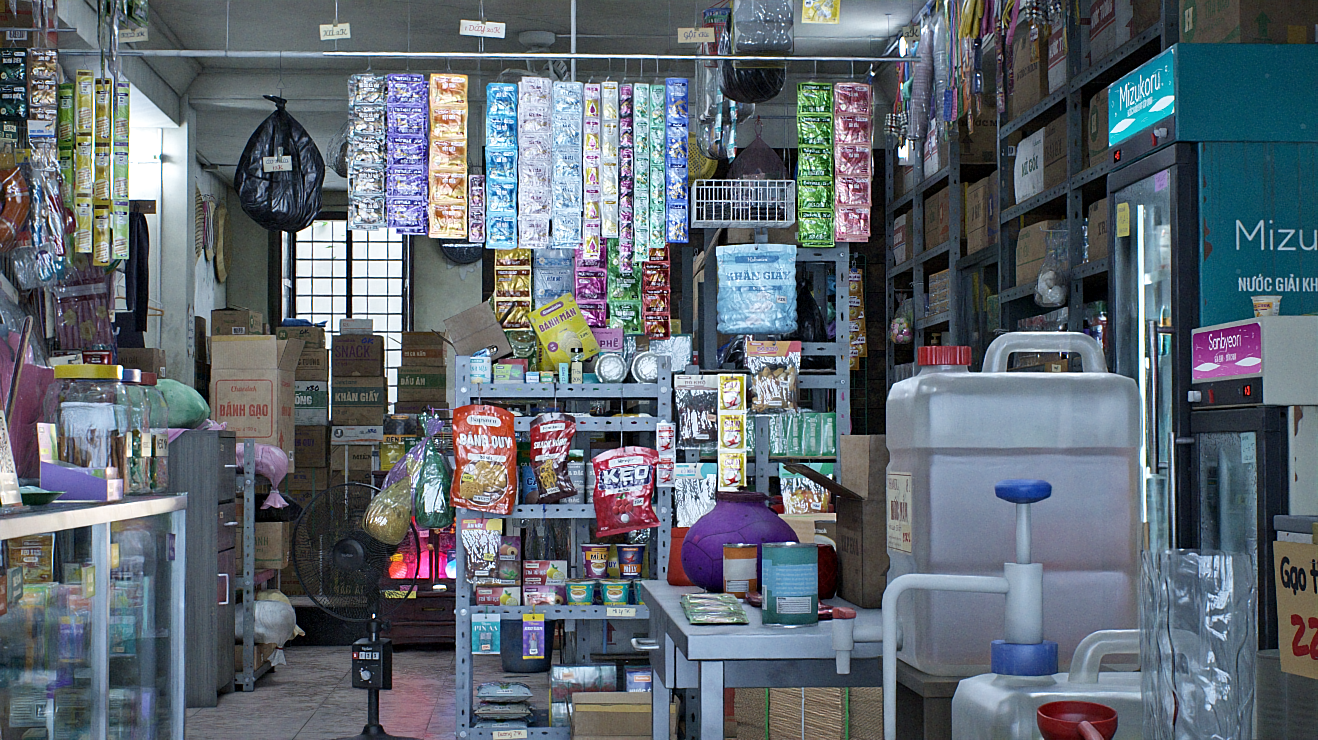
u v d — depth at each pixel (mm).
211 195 13522
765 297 6169
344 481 12843
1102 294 7987
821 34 10004
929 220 9603
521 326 6796
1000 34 7247
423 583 10656
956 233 9015
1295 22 5175
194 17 9594
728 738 6343
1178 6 5978
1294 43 5175
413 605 10551
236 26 9799
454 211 6174
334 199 14690
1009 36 6858
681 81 6234
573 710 6294
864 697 4671
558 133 6195
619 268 6818
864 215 6248
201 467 8326
